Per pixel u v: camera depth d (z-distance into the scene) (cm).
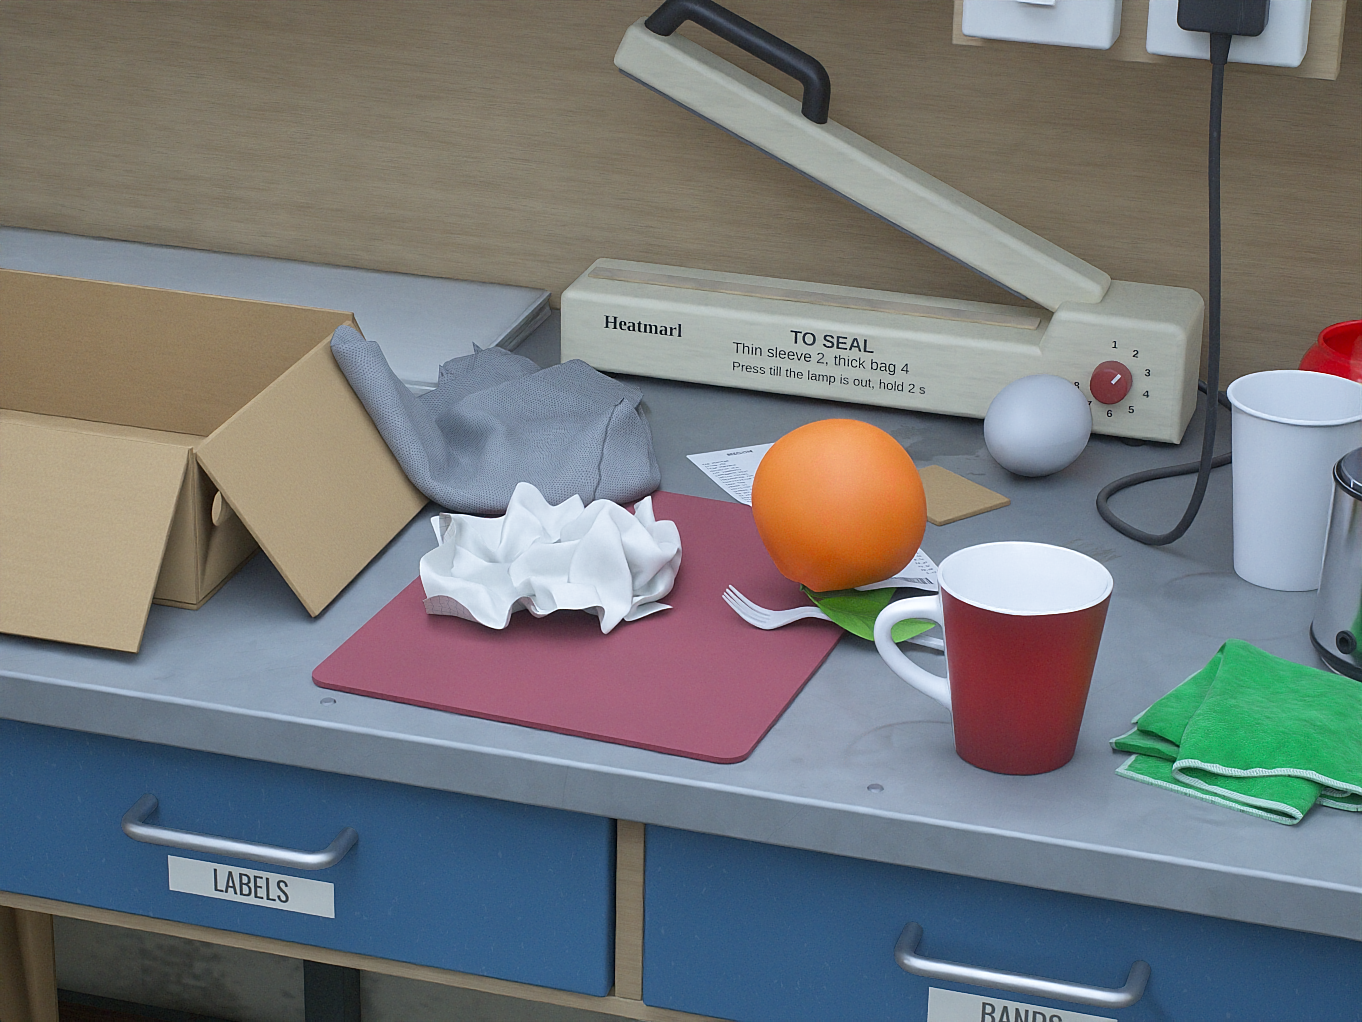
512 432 207.3
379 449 202.1
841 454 184.2
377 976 273.4
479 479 202.7
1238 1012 171.3
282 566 187.9
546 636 186.7
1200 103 218.7
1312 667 185.8
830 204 229.0
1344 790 169.6
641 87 229.9
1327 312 221.4
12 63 243.7
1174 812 169.8
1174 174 221.0
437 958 184.9
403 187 238.1
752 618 188.5
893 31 223.0
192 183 243.0
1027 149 223.3
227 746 179.6
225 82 239.2
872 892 175.1
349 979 267.4
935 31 222.2
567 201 234.7
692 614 189.7
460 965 184.6
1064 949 172.9
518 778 174.9
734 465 211.3
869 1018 178.0
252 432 192.0
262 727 178.5
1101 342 213.0
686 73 217.0
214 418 212.5
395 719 177.7
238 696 179.9
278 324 208.5
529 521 193.3
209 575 190.8
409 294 234.6
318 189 240.2
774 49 215.6
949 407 217.8
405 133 236.5
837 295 222.3
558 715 177.6
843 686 182.4
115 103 242.5
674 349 222.1
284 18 235.9
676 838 177.4
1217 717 173.5
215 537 190.9
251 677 182.1
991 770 173.3
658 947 180.3
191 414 212.9
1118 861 166.2
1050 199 224.2
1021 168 224.0
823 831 170.6
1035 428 206.5
